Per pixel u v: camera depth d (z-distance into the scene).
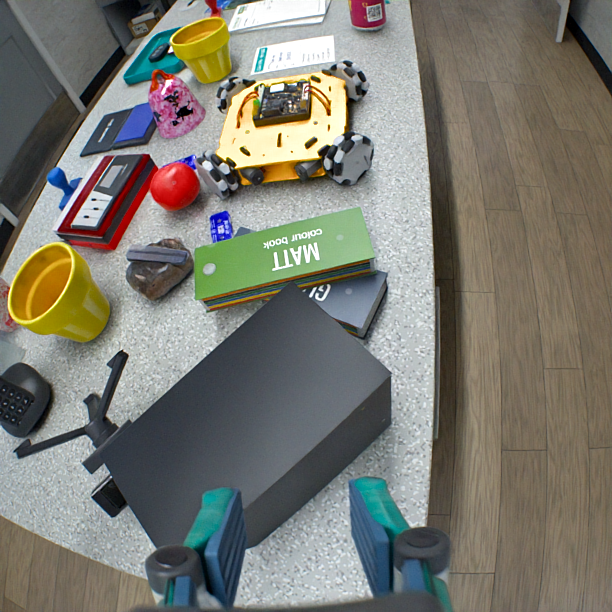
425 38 2.156
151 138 0.612
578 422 1.100
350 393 0.217
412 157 0.483
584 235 1.378
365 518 0.110
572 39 1.989
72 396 0.423
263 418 0.220
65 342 0.459
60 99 2.321
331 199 0.475
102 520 0.352
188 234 0.494
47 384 0.424
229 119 0.514
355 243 0.373
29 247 0.561
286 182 0.501
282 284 0.380
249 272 0.381
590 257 1.333
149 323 0.446
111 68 2.777
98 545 0.340
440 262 1.446
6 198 2.016
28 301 0.411
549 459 1.074
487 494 1.074
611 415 1.080
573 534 0.953
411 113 0.522
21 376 0.405
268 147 0.470
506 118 1.724
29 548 1.219
